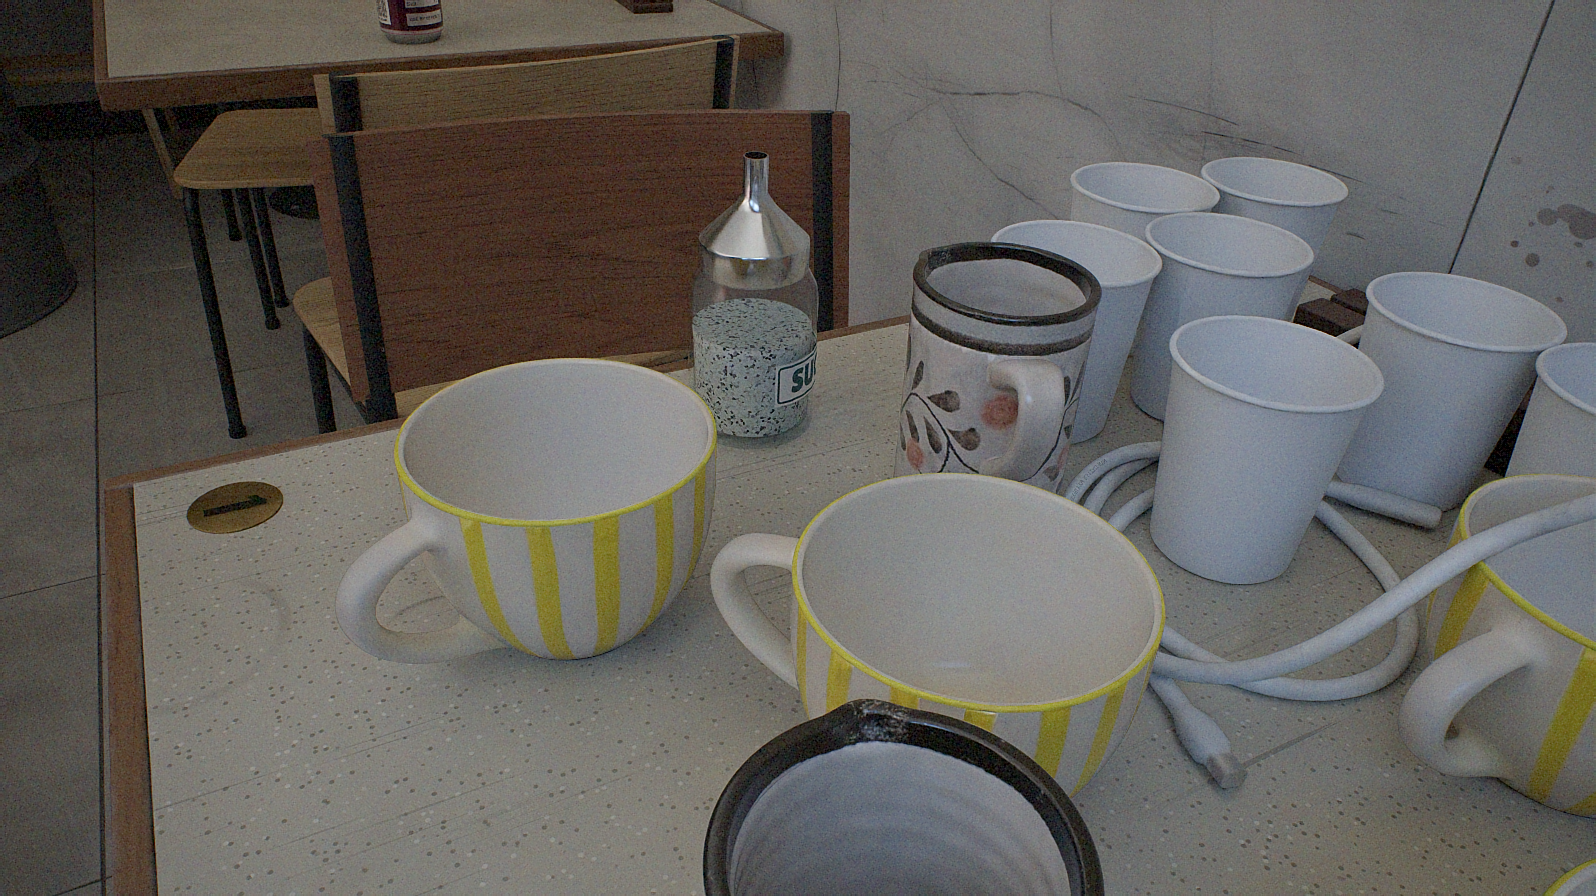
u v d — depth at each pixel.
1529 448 0.446
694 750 0.372
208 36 1.179
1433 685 0.328
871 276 1.297
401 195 0.784
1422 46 0.665
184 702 0.380
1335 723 0.396
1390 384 0.488
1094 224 0.600
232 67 1.078
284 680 0.391
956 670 0.395
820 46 1.282
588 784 0.358
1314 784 0.372
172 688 0.385
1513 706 0.341
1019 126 1.006
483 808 0.348
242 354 2.137
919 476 0.373
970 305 0.486
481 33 1.247
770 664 0.377
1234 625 0.439
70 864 1.175
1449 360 0.465
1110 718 0.300
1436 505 0.507
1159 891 0.334
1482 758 0.358
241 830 0.337
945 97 1.094
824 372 0.603
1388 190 0.705
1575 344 0.459
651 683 0.398
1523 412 0.525
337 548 0.455
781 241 0.489
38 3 2.987
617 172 0.840
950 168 1.113
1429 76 0.666
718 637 0.420
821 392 0.584
